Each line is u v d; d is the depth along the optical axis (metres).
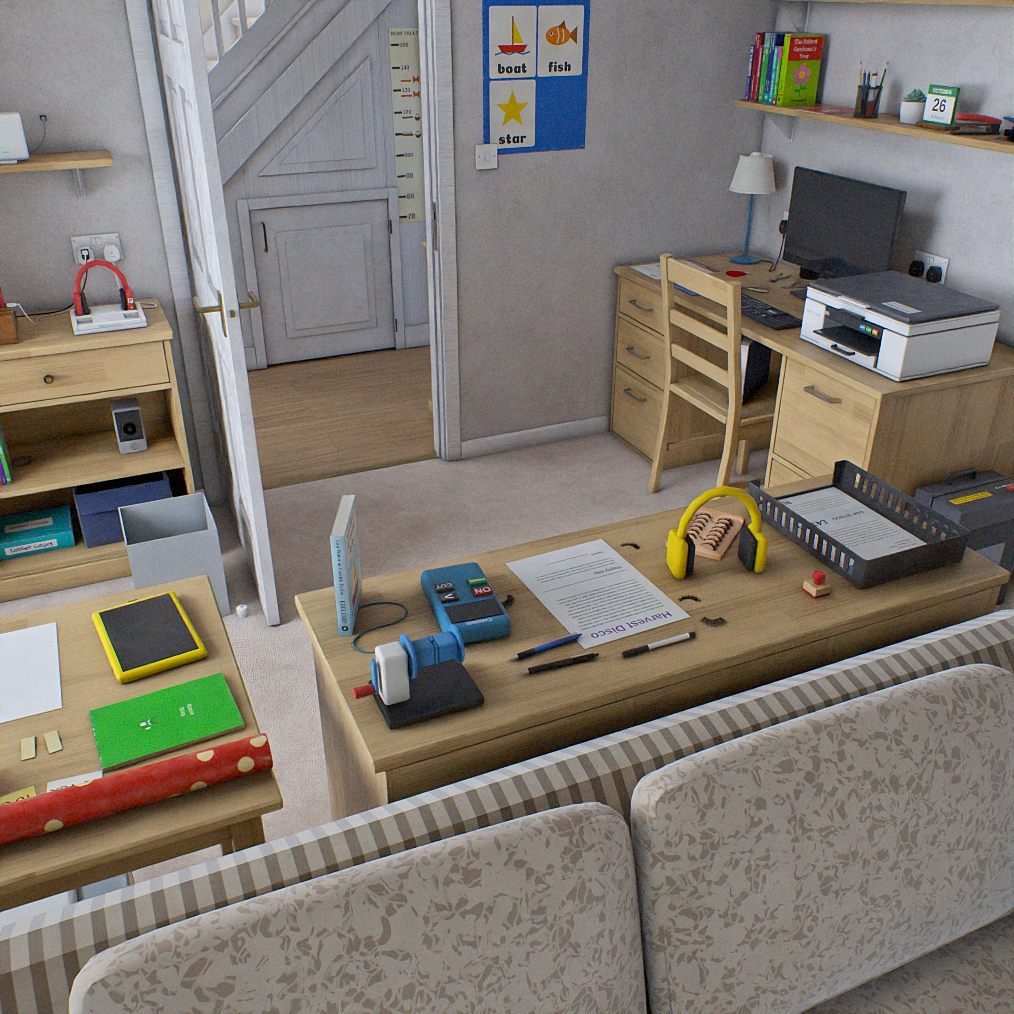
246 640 2.971
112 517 3.248
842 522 1.969
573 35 3.526
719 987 1.301
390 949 1.092
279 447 4.200
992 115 3.041
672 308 3.481
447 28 3.325
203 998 1.024
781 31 3.815
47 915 1.178
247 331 4.948
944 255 3.310
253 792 1.404
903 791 1.360
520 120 3.582
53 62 2.918
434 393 3.998
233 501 3.464
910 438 2.916
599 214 3.882
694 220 4.075
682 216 4.042
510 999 1.154
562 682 1.530
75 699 1.585
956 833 1.412
